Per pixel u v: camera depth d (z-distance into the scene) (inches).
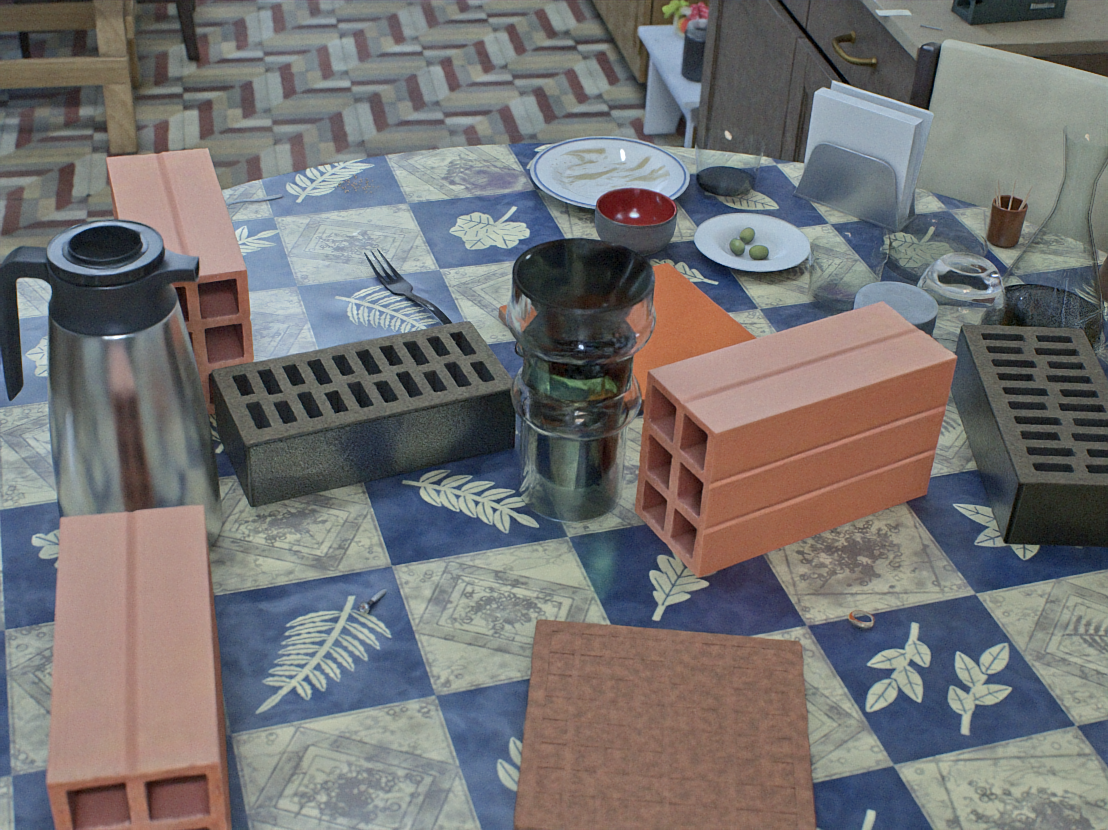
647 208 71.19
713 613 51.80
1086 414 57.03
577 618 51.33
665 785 45.13
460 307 66.26
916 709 48.71
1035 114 74.16
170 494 50.48
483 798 45.16
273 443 53.94
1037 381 58.64
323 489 55.92
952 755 47.25
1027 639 51.45
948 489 57.68
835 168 73.54
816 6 104.16
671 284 67.44
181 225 58.85
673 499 53.20
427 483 56.65
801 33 106.91
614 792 44.89
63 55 156.90
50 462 56.69
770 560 54.07
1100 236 74.85
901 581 53.48
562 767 45.50
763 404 51.10
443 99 152.46
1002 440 55.82
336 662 49.26
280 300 66.10
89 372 47.73
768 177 77.03
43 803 44.34
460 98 152.81
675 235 72.00
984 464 57.83
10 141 141.52
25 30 146.35
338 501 55.62
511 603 51.77
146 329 47.66
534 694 47.77
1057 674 50.21
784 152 110.46
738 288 68.47
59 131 143.53
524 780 45.05
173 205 60.13
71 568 43.38
